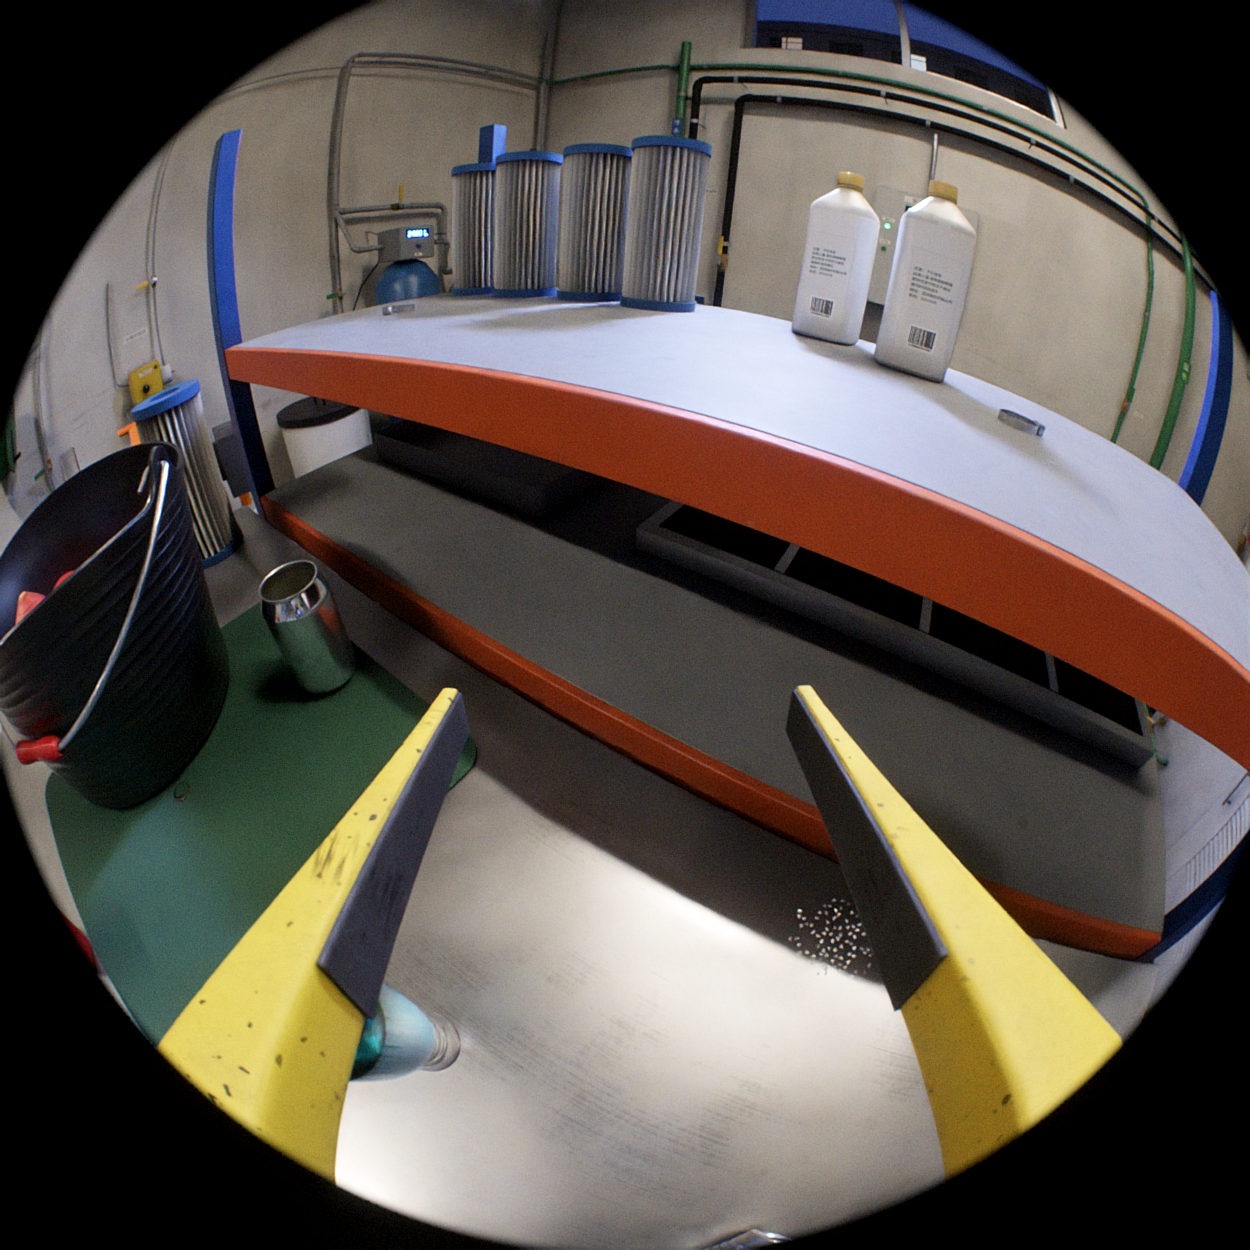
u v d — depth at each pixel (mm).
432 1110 168
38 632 142
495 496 669
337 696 404
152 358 1186
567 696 434
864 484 208
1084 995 192
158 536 251
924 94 1211
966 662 448
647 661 466
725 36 1432
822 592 521
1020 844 314
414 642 473
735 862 326
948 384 465
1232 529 1278
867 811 73
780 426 240
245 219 1226
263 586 346
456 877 300
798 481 225
